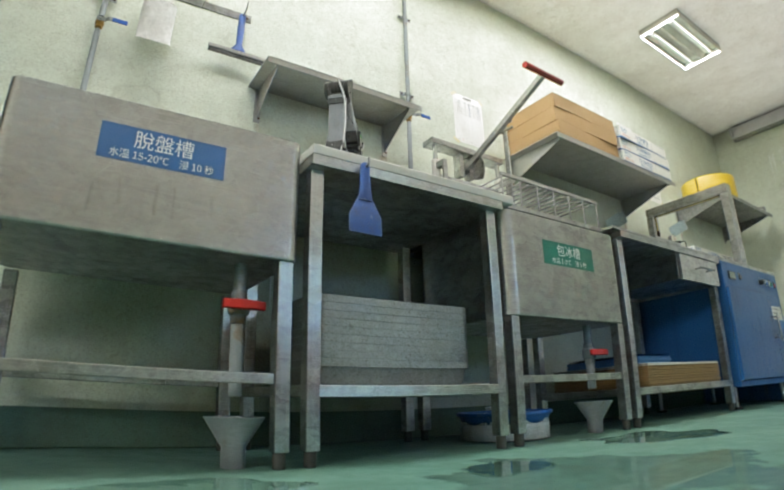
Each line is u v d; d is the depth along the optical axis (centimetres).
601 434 178.3
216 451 151.9
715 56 366.7
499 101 300.1
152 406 157.9
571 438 171.8
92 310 155.7
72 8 176.0
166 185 116.0
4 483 81.9
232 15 213.9
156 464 116.0
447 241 200.5
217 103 199.9
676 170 415.6
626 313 205.9
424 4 287.4
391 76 256.7
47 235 106.3
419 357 154.1
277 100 215.9
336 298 144.1
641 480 82.7
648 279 251.8
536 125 273.1
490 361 161.1
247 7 207.3
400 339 152.1
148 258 125.0
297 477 103.6
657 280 247.5
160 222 113.0
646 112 412.2
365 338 145.7
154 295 168.0
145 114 117.3
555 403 259.3
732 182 372.9
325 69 234.7
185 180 118.9
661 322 291.0
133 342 160.2
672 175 408.2
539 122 271.5
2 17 161.5
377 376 146.3
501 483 90.9
